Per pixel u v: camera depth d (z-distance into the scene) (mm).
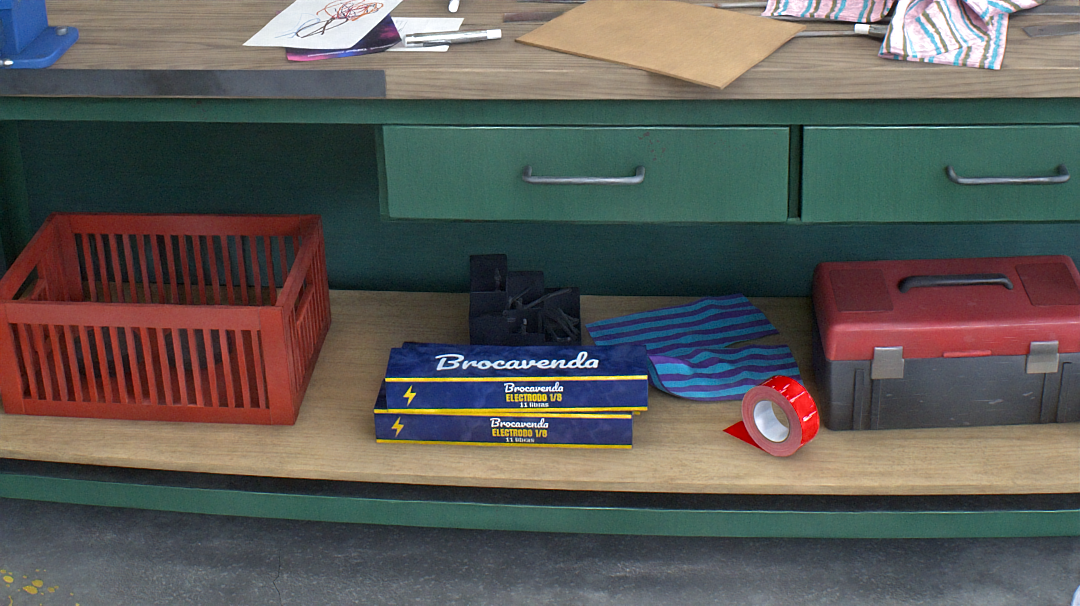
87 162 2934
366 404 2472
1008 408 2248
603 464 2273
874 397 2261
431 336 2655
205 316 2387
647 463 2266
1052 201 1947
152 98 2123
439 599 2370
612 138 2025
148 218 2700
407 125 2073
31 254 2608
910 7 1978
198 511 2329
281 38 2148
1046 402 2230
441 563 2453
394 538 2523
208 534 2562
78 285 2762
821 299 2331
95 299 2769
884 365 2239
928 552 2362
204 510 2326
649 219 2052
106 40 2194
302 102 2086
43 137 2934
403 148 2081
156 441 2407
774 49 1976
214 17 2255
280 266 2931
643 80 1962
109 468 2757
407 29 2152
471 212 2093
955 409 2258
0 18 2107
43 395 2538
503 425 2324
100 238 2728
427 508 2255
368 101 2069
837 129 1969
